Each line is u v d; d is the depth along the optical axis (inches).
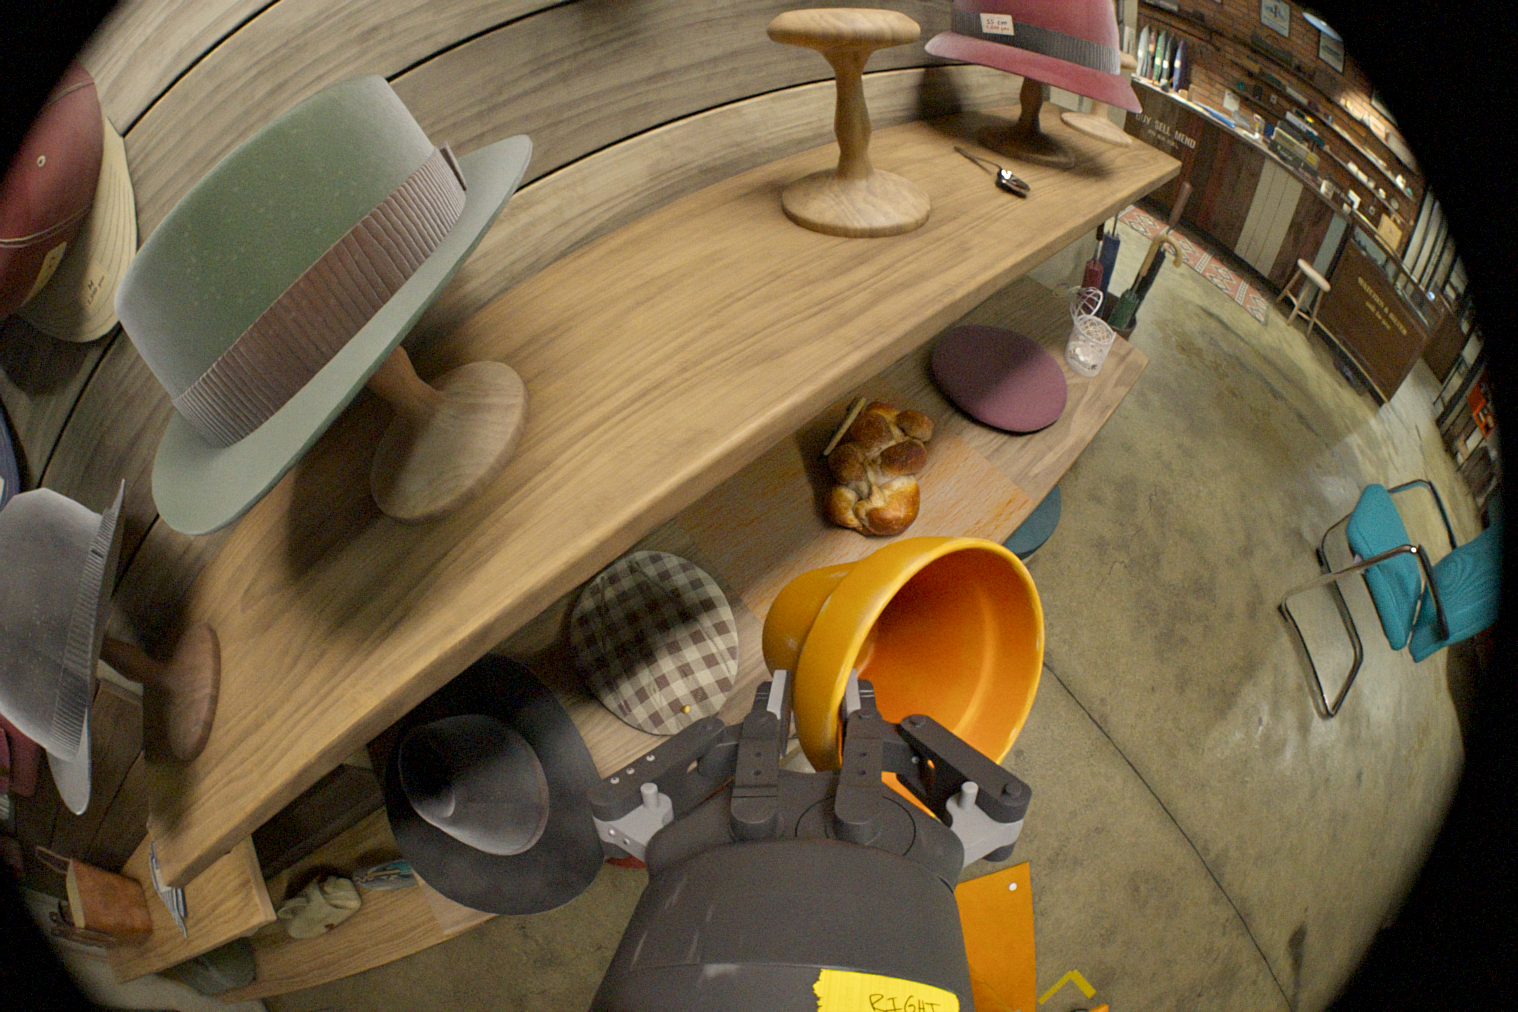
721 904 2.63
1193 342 56.13
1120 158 15.05
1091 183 13.44
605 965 34.29
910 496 24.23
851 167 12.02
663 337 11.52
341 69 6.34
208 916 10.91
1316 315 47.23
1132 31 16.20
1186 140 55.83
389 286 5.36
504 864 19.92
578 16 8.91
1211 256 67.18
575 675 25.08
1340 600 28.46
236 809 7.14
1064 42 8.58
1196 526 42.72
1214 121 43.86
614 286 13.23
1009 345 28.92
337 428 13.30
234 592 10.87
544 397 11.31
